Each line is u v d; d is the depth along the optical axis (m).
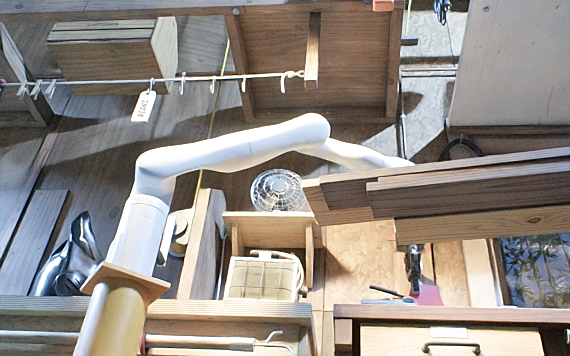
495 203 1.009
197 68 2.733
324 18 2.089
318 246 2.025
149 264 1.162
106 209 2.233
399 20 1.992
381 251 2.006
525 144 2.303
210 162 1.333
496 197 0.995
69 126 2.553
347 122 2.403
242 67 2.208
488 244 1.987
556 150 0.966
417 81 2.544
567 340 1.269
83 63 2.406
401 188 0.994
